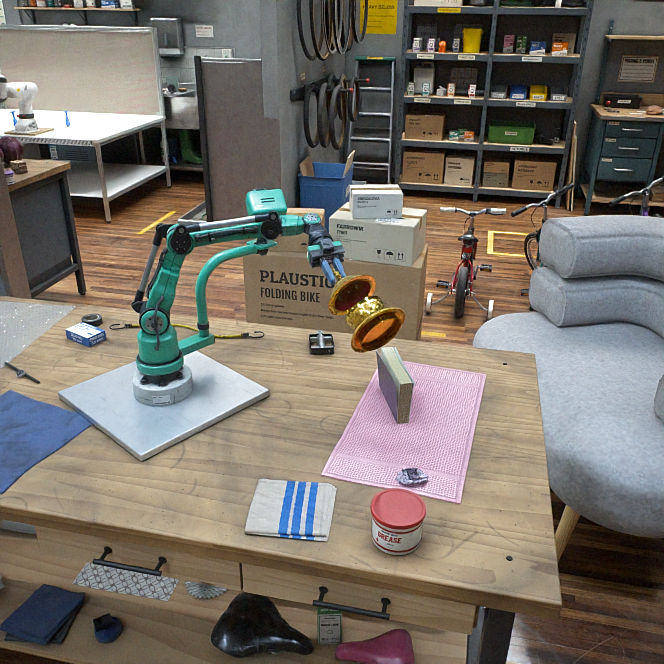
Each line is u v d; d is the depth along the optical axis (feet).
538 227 18.917
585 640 6.657
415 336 10.846
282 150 15.907
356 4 20.847
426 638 5.776
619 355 8.288
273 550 3.916
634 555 7.691
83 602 6.014
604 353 8.331
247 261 10.911
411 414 5.206
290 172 16.787
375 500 3.957
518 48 19.489
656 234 8.544
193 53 22.613
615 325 9.061
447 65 21.052
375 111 22.159
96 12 22.728
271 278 10.951
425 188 21.422
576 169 21.584
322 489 4.387
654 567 7.530
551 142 20.252
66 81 21.645
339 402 5.368
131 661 5.546
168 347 5.083
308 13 16.841
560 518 8.231
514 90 20.359
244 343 6.274
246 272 11.005
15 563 6.494
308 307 11.042
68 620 5.851
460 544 3.974
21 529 6.910
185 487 4.413
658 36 19.082
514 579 3.737
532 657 6.478
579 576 7.400
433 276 15.454
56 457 4.688
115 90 21.438
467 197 21.753
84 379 5.651
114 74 21.211
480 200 21.439
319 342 6.154
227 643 5.488
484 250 17.113
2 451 4.739
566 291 8.736
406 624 5.904
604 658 6.476
